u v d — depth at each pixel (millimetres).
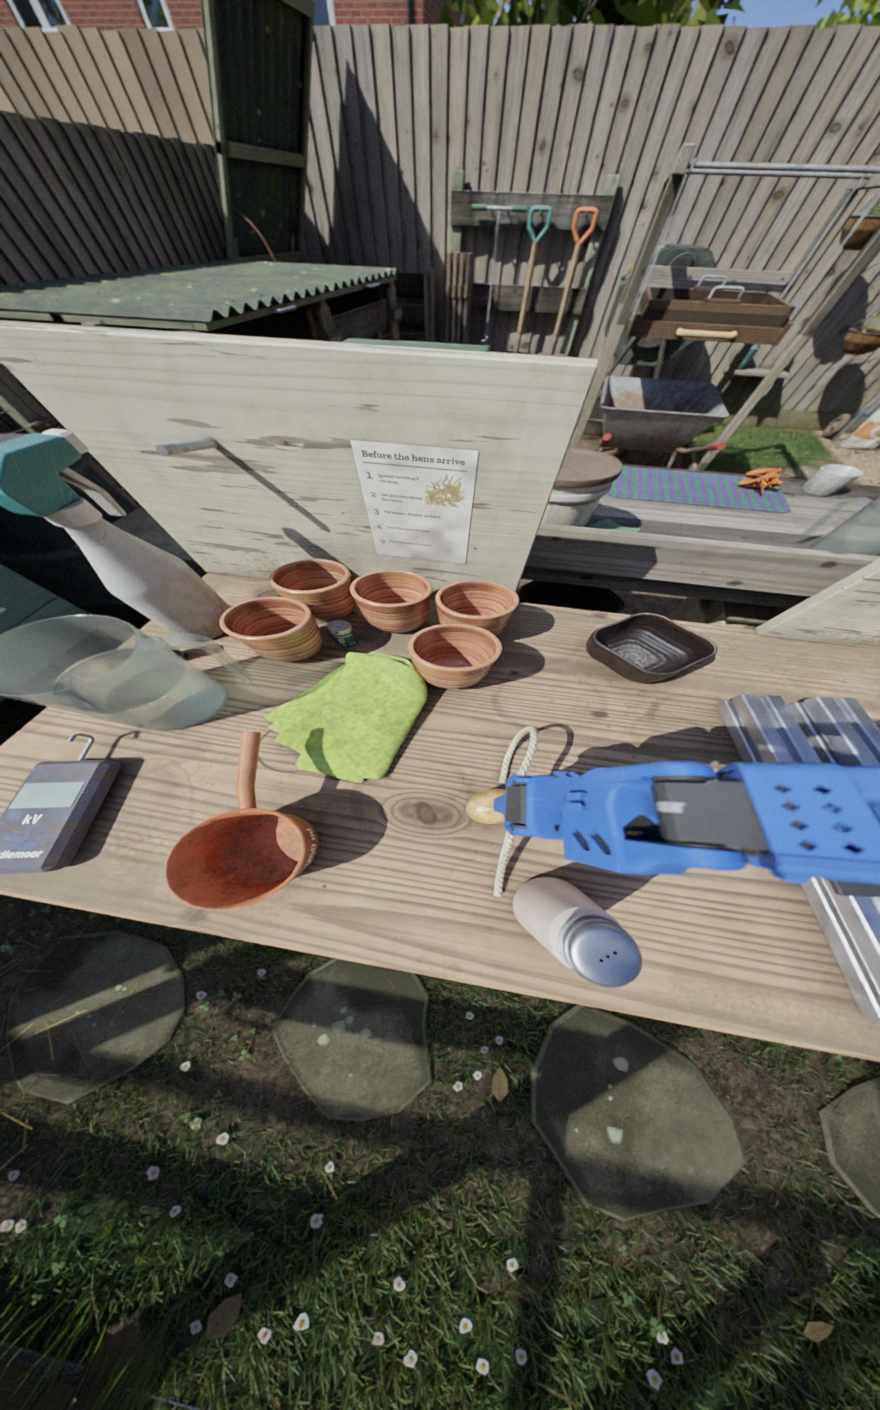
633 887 292
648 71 1782
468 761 355
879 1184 680
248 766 281
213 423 300
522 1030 809
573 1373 569
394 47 1819
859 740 337
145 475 366
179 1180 677
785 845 109
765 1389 570
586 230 2282
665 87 1813
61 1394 532
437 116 1981
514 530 362
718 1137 711
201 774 341
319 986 834
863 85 1735
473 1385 568
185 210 1872
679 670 366
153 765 345
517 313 2701
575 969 185
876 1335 591
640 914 281
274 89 1806
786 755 326
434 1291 612
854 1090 754
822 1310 610
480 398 252
